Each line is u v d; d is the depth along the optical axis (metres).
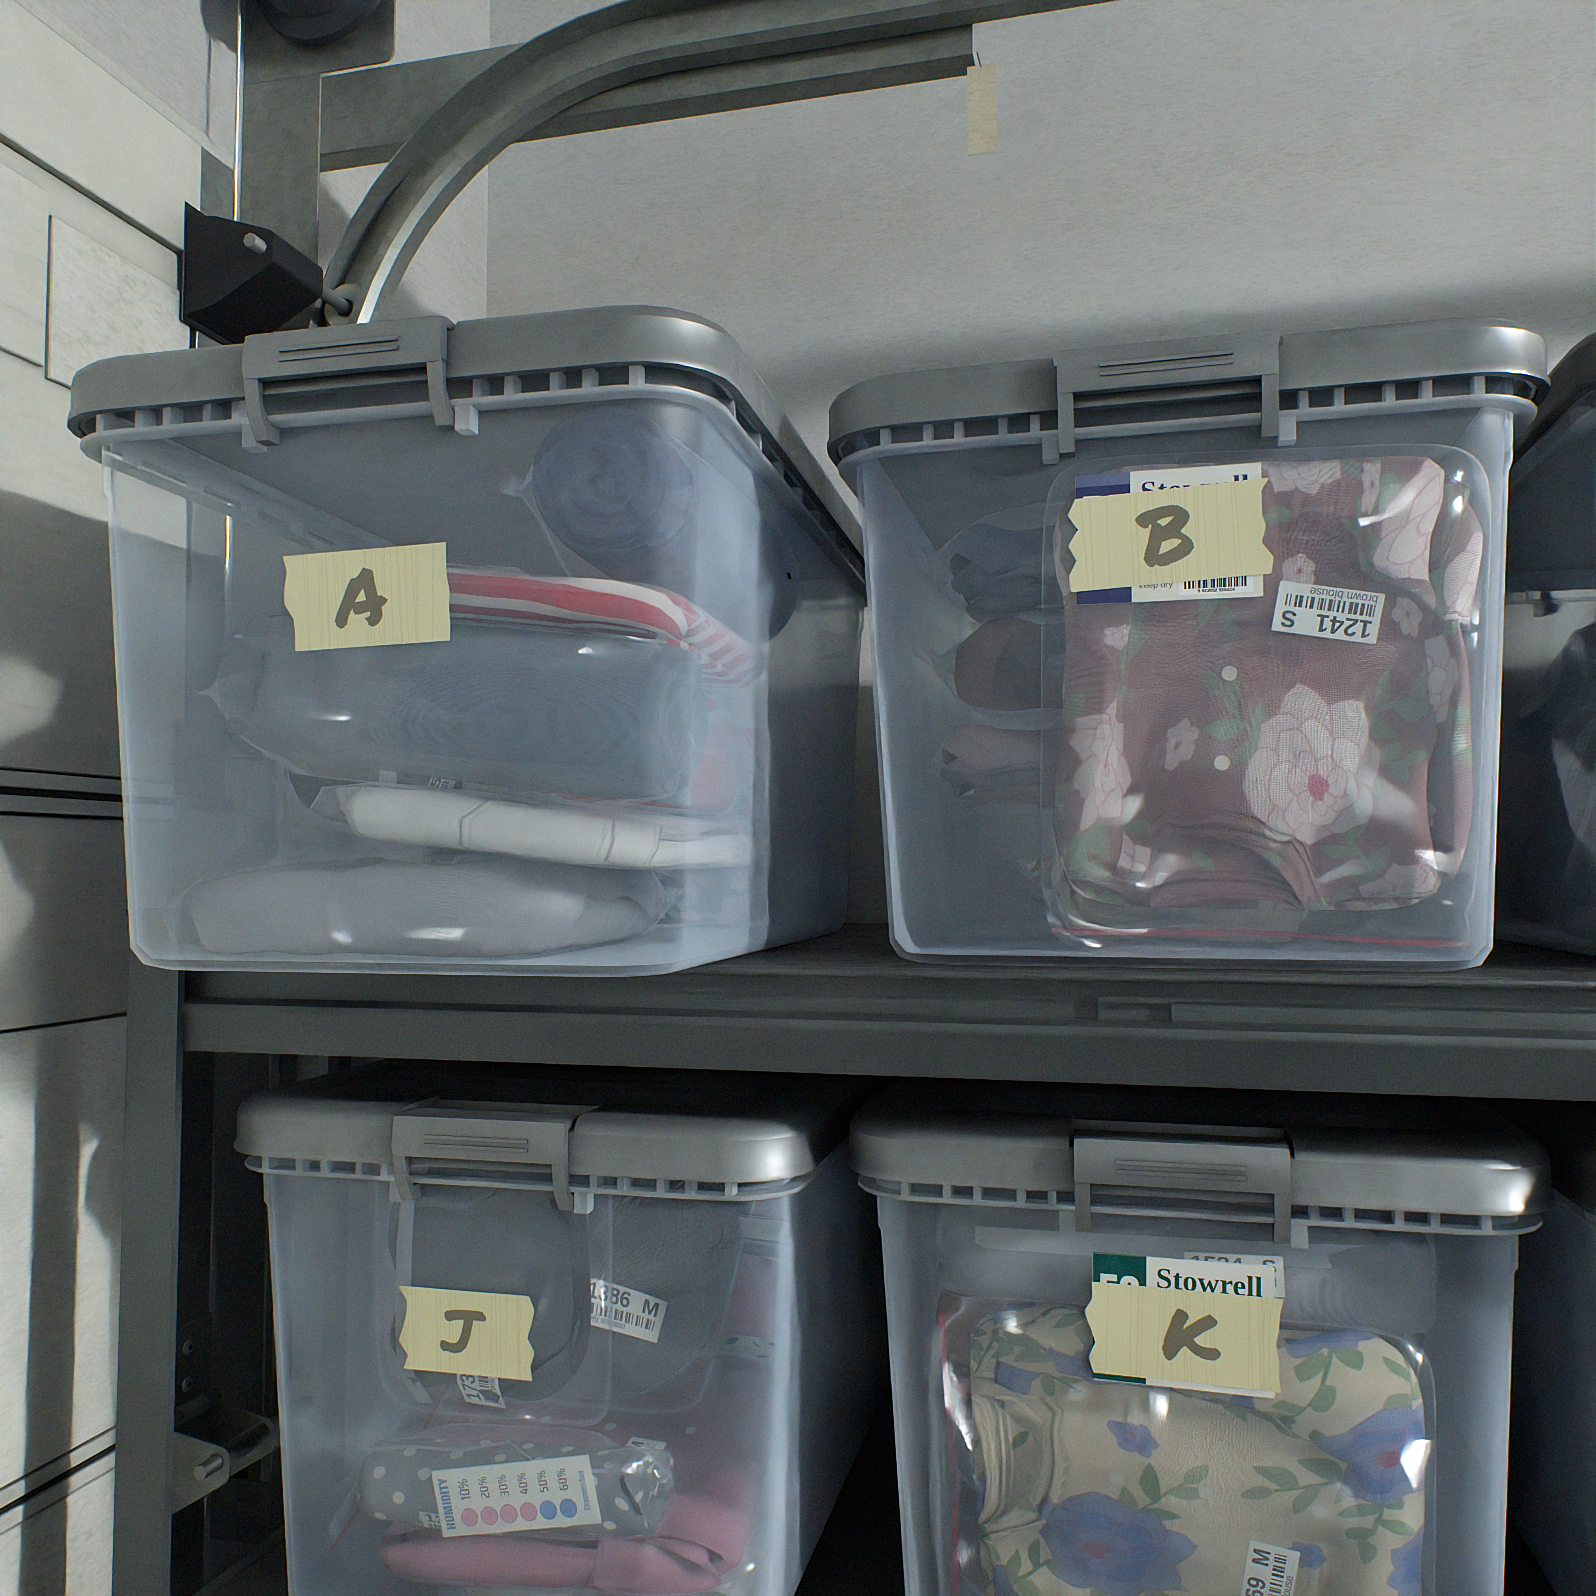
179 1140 0.816
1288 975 0.664
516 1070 0.957
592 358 0.639
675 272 1.562
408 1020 0.781
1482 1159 0.675
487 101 1.112
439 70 1.131
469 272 1.581
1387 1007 0.662
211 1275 1.049
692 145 1.566
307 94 1.159
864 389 0.737
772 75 1.055
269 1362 1.181
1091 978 0.686
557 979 0.771
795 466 0.803
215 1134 1.117
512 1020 0.765
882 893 1.458
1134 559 0.709
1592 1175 0.673
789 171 1.534
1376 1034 0.651
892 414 0.728
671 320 0.641
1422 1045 0.645
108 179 0.947
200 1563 1.015
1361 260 1.372
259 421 0.678
